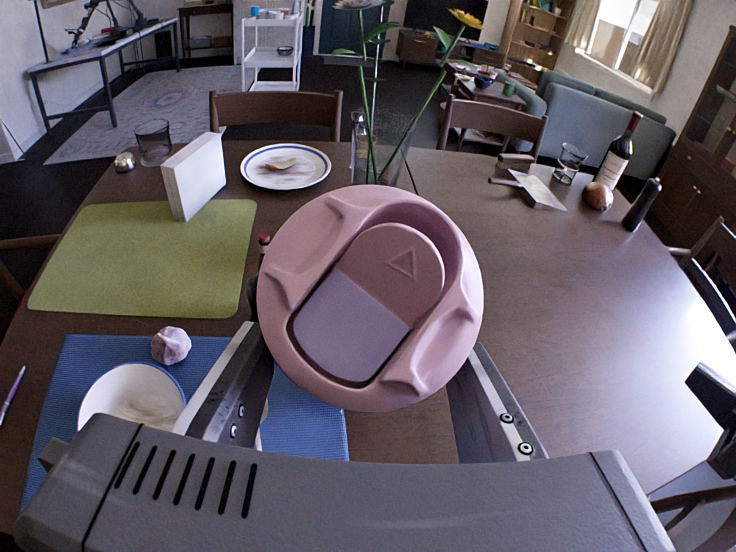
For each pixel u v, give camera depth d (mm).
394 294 82
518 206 836
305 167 809
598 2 3135
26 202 1682
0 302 1164
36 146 2200
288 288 76
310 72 3730
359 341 82
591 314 615
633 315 630
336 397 80
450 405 110
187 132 2420
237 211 678
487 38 4371
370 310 83
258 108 960
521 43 4176
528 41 4149
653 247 834
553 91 2175
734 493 369
